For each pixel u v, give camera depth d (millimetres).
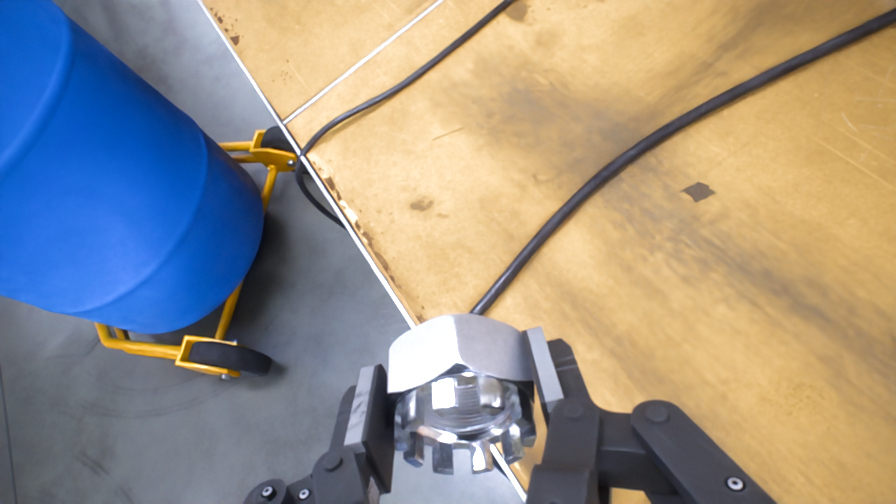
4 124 768
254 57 516
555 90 385
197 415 1280
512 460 169
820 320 274
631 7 392
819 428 256
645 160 340
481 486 1009
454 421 182
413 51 448
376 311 1234
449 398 148
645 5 388
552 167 360
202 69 1836
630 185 335
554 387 141
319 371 1220
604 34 390
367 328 1224
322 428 1161
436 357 158
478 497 1003
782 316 280
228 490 1175
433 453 178
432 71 432
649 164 337
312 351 1247
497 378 154
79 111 858
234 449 1211
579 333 310
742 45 350
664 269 309
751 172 315
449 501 1017
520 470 291
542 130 374
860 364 261
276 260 1392
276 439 1187
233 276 1232
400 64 447
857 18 332
